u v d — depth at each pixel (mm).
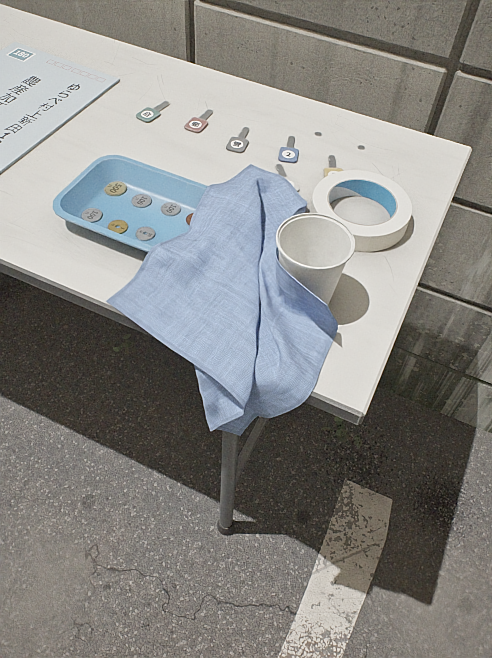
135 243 599
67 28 910
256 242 624
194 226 638
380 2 767
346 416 530
